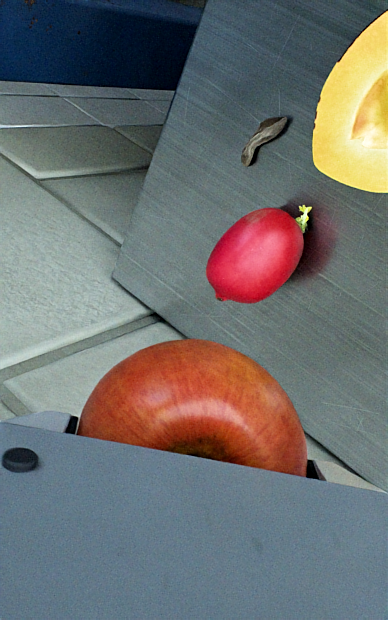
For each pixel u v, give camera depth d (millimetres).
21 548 99
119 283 500
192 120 430
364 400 401
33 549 99
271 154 402
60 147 694
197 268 453
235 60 403
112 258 540
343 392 408
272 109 396
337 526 123
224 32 403
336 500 131
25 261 490
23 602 89
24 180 600
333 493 134
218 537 112
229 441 162
